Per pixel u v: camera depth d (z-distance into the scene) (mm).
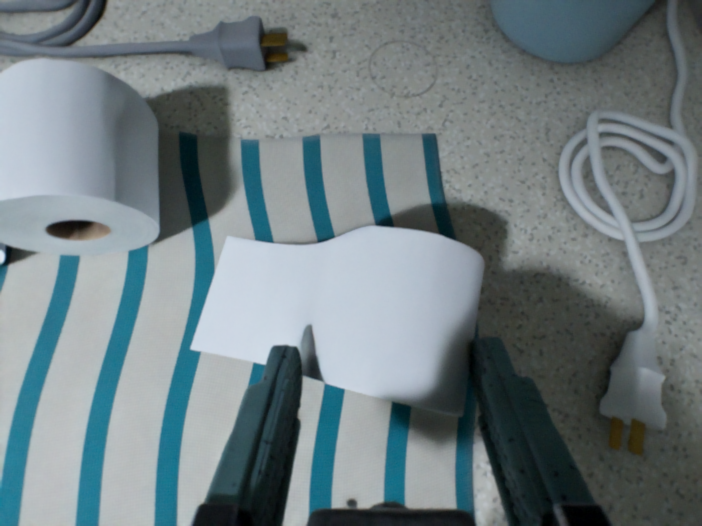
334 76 272
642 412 192
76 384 206
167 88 262
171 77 265
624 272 241
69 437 198
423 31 288
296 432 150
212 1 286
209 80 266
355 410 209
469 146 262
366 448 204
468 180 254
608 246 246
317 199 244
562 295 235
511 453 111
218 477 112
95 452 197
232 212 238
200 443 201
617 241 247
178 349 214
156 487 194
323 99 266
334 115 263
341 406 209
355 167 251
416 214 243
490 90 276
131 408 204
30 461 194
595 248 245
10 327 212
